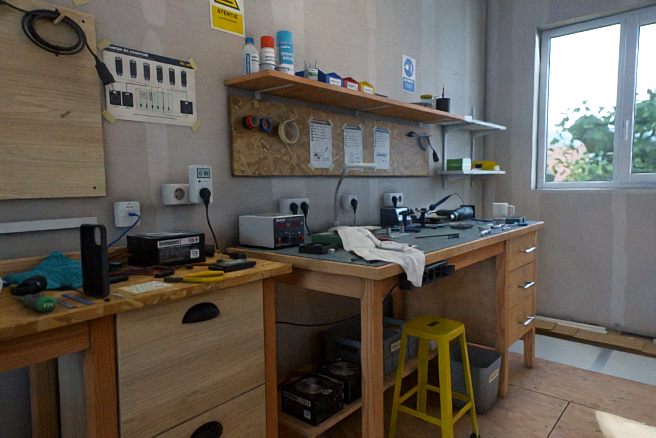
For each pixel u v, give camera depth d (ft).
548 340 9.339
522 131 10.808
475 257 5.920
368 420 4.192
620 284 9.758
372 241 5.033
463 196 10.583
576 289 10.307
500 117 11.117
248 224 5.228
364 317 4.134
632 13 9.641
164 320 3.295
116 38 4.294
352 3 7.038
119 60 4.313
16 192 3.688
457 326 5.602
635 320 9.638
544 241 10.666
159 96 4.632
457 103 10.112
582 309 10.261
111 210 4.314
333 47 6.730
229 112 5.319
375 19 7.532
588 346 9.003
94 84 4.108
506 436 5.917
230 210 5.386
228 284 3.582
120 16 4.316
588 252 10.097
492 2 11.062
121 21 4.324
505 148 11.090
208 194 4.719
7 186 3.641
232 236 5.425
